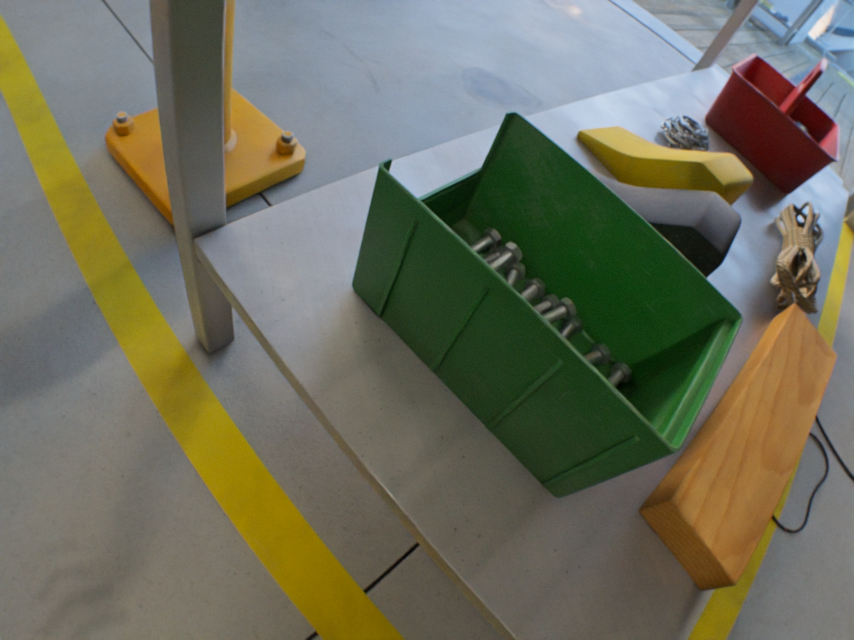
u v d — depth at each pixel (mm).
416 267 305
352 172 742
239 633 389
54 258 518
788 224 649
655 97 800
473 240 443
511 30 1248
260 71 820
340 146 767
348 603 432
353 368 345
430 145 836
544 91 1090
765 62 915
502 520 317
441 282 295
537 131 355
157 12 221
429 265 295
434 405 348
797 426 404
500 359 295
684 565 331
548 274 419
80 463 418
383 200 292
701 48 1941
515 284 418
